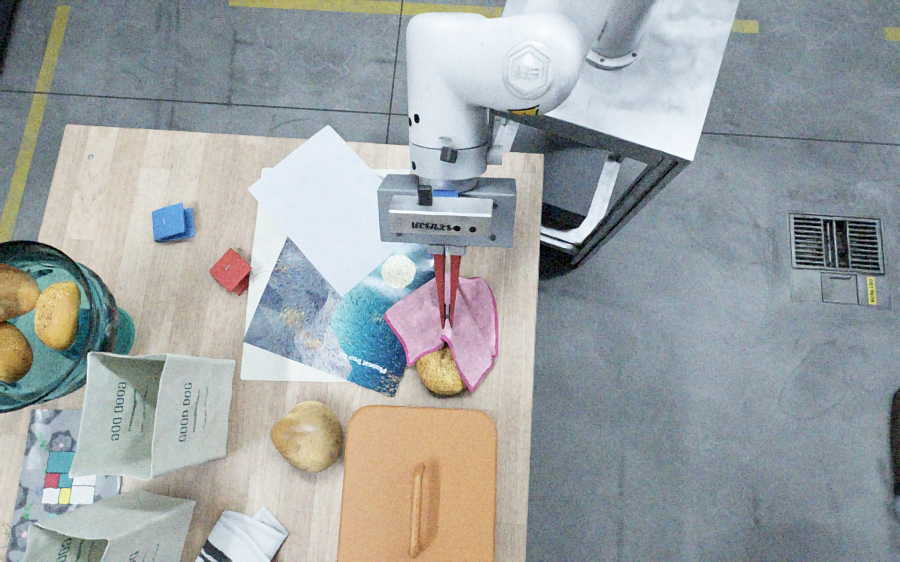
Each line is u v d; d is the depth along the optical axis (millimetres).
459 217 419
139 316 656
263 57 1701
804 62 1647
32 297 514
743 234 1539
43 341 516
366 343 640
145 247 674
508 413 620
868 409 1431
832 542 1366
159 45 1720
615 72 824
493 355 632
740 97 1628
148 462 541
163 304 658
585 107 813
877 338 1469
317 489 608
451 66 392
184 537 600
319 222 673
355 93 1666
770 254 1525
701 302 1502
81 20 1747
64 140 708
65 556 513
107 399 517
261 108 1664
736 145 1596
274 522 601
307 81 1679
